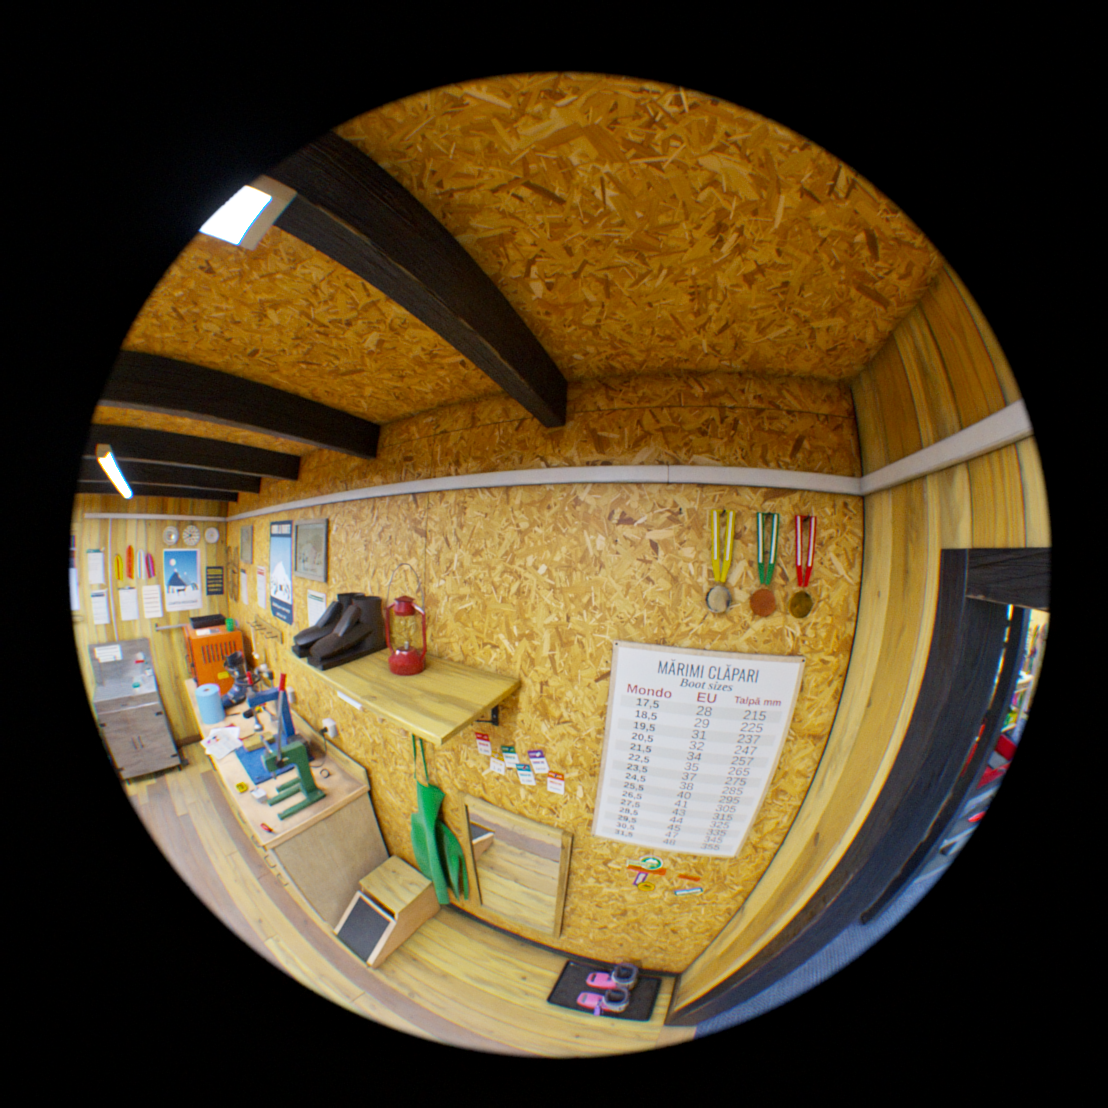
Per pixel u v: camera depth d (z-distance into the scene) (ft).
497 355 1.519
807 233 0.636
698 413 2.181
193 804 2.897
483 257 1.148
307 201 0.334
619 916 2.481
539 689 2.746
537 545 2.709
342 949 1.845
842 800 1.312
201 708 3.487
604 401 2.451
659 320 1.615
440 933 2.968
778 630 2.017
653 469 2.269
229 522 6.754
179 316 0.614
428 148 0.433
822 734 1.843
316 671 2.319
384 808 3.925
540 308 1.597
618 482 2.419
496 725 2.919
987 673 0.564
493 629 2.900
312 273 0.956
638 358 2.096
